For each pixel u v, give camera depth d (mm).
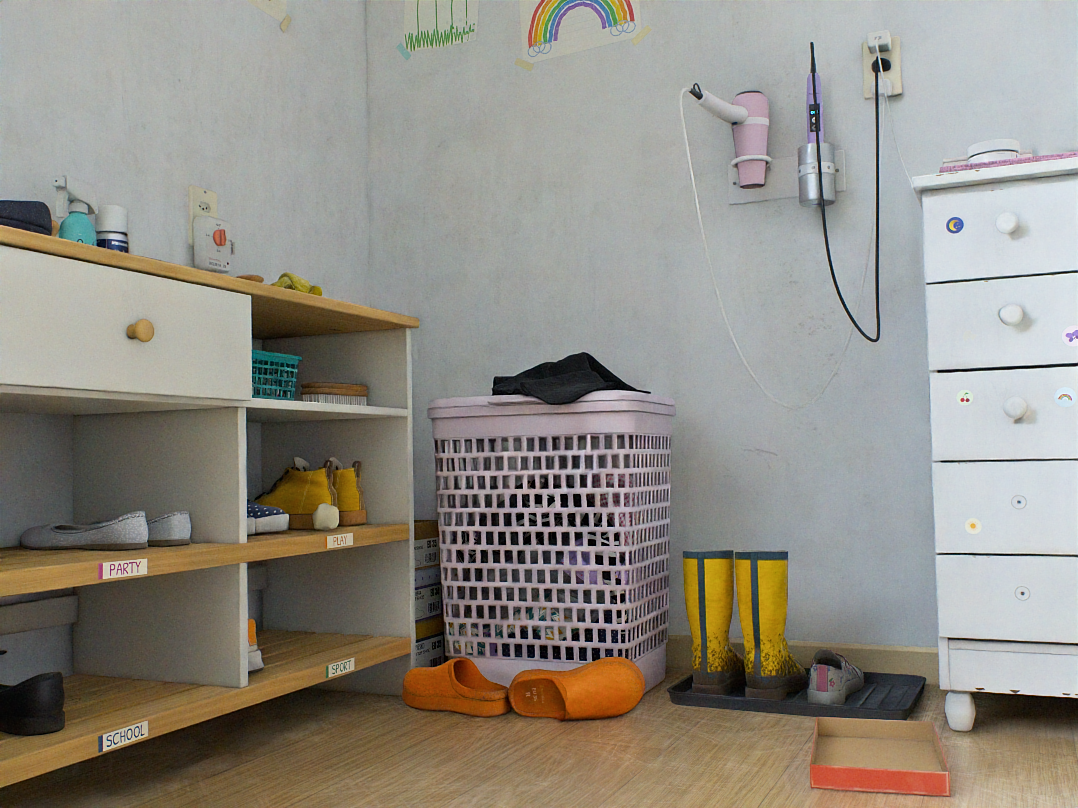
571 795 1432
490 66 2543
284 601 2189
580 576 1987
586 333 2417
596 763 1582
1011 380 1673
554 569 1989
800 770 1525
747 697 1891
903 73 2151
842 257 2188
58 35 1813
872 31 2179
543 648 2021
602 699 1830
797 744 1663
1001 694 1977
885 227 2155
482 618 2048
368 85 2685
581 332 2422
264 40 2320
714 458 2285
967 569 1690
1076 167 1636
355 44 2646
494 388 2079
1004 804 1358
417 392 2595
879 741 1660
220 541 1643
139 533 1533
